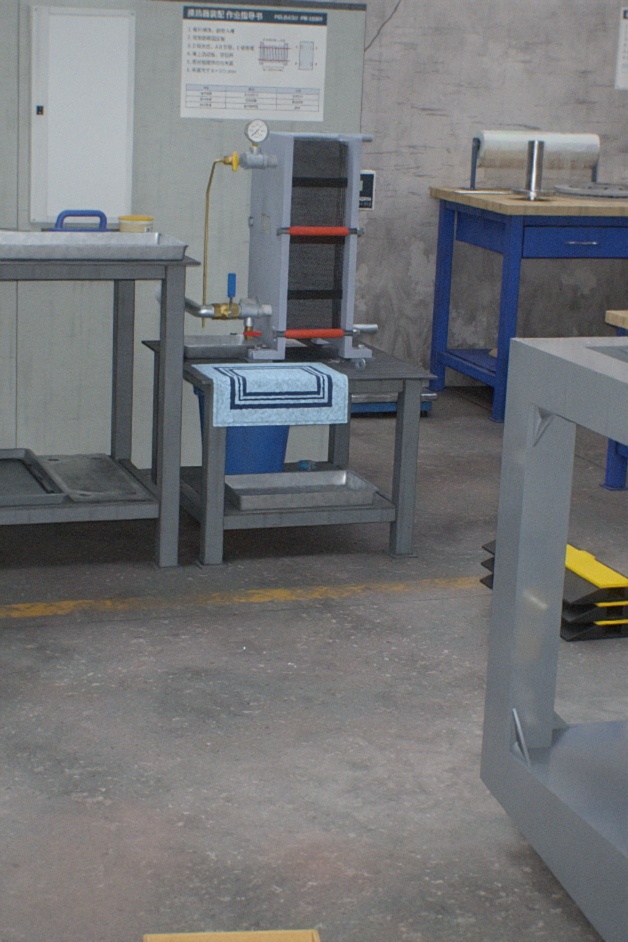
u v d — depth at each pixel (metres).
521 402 3.020
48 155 4.975
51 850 3.114
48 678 3.931
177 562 4.761
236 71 5.138
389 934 2.875
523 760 3.087
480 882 3.067
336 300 5.003
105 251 4.499
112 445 5.189
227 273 5.270
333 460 5.398
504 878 3.086
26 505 4.624
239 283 5.289
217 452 4.725
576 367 2.835
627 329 5.648
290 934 2.541
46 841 3.147
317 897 2.987
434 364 7.338
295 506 4.867
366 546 5.063
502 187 7.344
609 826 2.847
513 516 3.065
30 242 4.691
